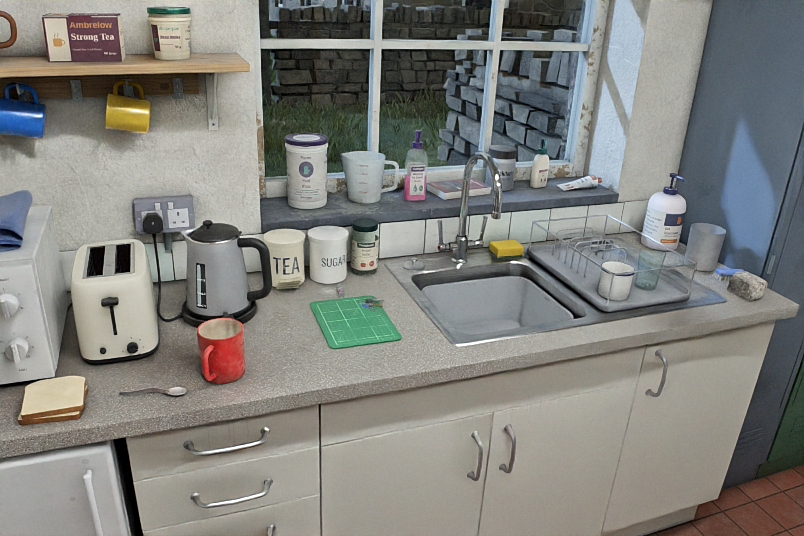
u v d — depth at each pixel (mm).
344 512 1579
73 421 1223
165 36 1419
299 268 1780
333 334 1559
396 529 1667
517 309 2000
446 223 2018
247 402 1310
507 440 1676
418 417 1538
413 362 1468
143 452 1319
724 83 2034
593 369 1681
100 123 1571
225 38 1593
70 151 1572
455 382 1534
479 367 1487
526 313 1967
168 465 1352
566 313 1790
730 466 2327
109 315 1361
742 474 2417
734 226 2062
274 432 1412
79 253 1468
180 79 1574
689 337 1765
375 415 1490
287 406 1347
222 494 1430
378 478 1572
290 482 1483
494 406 1610
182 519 1420
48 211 1483
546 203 2111
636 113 2111
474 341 1556
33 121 1431
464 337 1575
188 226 1707
